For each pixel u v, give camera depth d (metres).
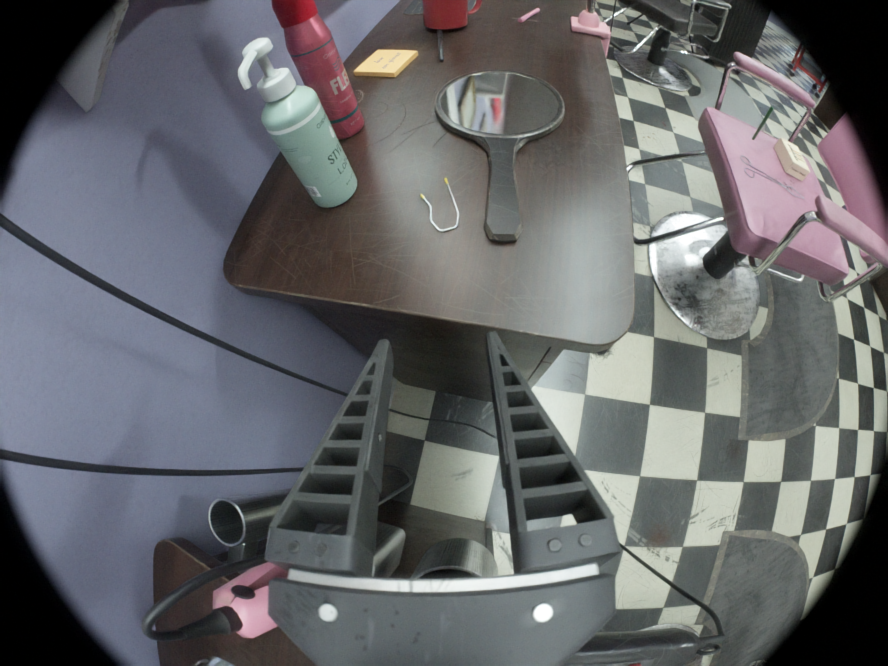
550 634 0.065
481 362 0.575
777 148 0.584
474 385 0.822
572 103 0.365
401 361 0.730
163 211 0.255
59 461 0.111
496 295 0.295
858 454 0.697
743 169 0.589
